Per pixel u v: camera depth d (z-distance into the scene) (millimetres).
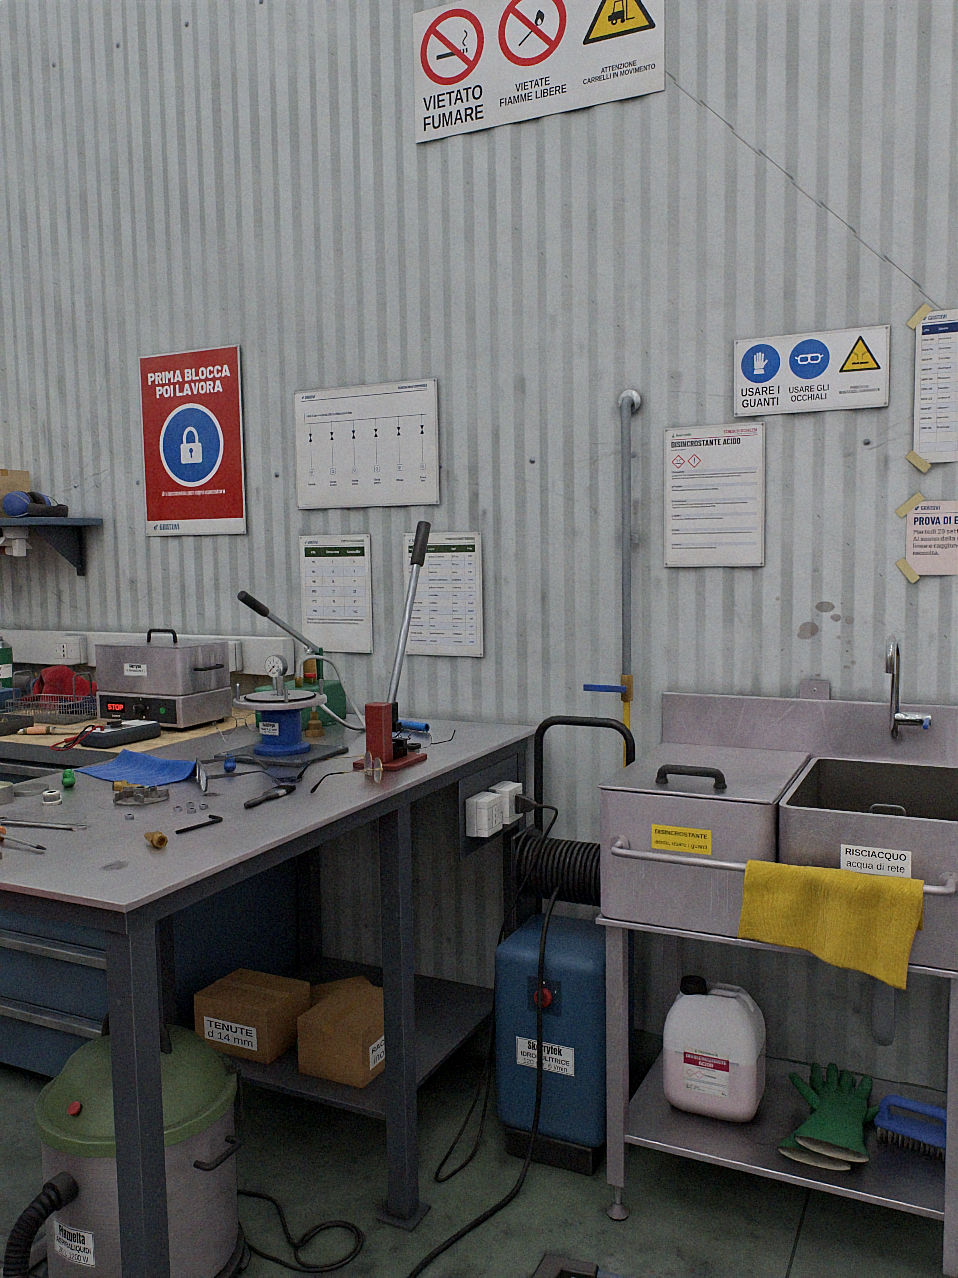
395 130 2519
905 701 2116
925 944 1685
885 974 1652
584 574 2405
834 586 2156
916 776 2083
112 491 3025
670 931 1873
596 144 2296
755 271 2177
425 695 2613
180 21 2772
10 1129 2346
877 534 2116
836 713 2154
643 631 2354
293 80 2631
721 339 2214
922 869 1677
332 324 2638
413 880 2686
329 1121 2358
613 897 1918
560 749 2463
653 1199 2058
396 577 2629
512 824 2390
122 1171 1354
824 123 2089
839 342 2106
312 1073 2144
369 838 2735
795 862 1765
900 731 2096
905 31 2008
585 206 2327
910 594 2095
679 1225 1978
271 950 2727
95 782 1950
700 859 1782
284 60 2632
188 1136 1668
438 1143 2264
